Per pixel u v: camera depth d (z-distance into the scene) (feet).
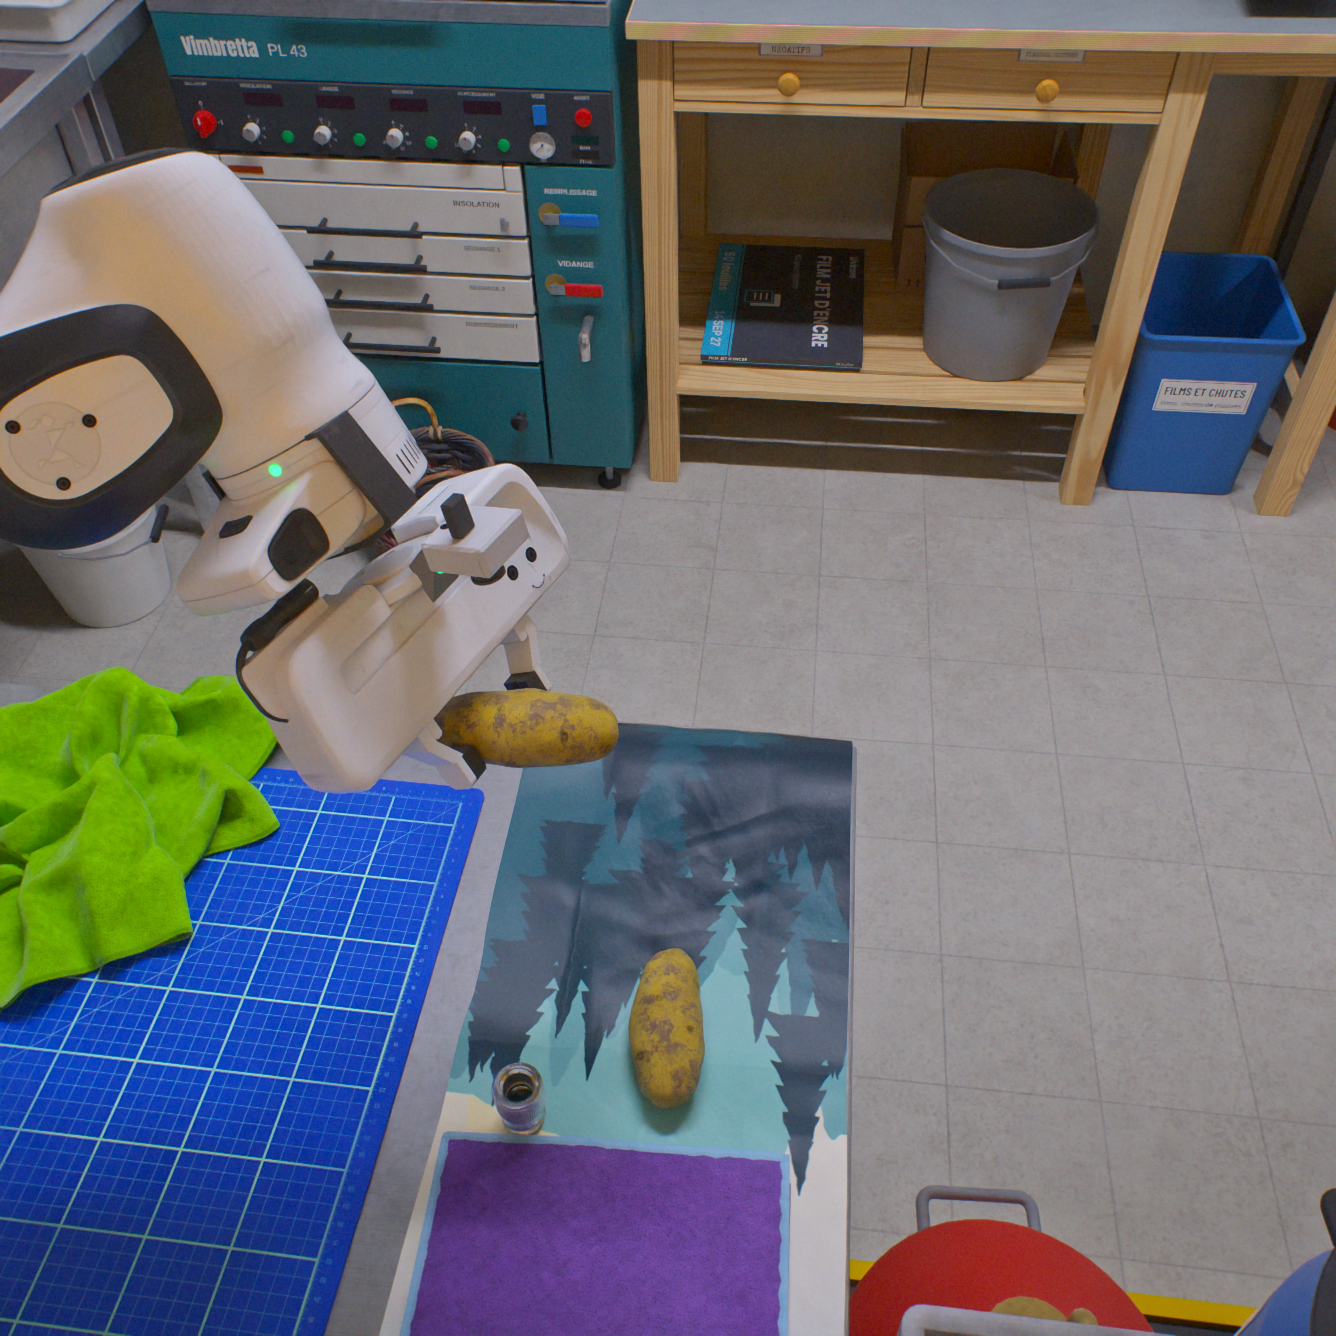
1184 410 8.028
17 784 3.128
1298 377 8.205
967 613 7.766
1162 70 6.504
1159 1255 5.204
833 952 2.800
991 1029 5.888
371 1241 2.401
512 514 1.961
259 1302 2.323
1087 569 8.018
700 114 8.830
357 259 7.532
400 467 1.975
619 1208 2.416
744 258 9.091
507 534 1.947
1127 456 8.335
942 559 8.106
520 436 8.311
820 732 7.134
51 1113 2.575
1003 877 6.455
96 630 7.788
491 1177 2.462
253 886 2.937
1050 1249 3.685
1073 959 6.130
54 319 1.728
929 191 7.867
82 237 1.737
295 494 1.866
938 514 8.409
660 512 8.472
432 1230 2.397
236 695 3.224
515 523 1.960
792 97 6.796
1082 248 7.622
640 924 2.849
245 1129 2.544
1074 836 6.622
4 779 3.138
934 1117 5.607
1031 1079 5.720
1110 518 8.351
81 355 1.699
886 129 9.056
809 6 6.597
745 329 8.458
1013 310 7.708
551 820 3.058
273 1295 2.331
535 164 7.015
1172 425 8.121
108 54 6.498
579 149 6.901
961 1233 3.723
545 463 8.855
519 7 6.429
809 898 2.896
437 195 7.189
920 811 6.747
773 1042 2.656
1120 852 6.549
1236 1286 5.122
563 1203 2.418
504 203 7.177
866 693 7.330
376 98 6.832
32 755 3.167
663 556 8.170
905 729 7.139
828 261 9.042
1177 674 7.392
